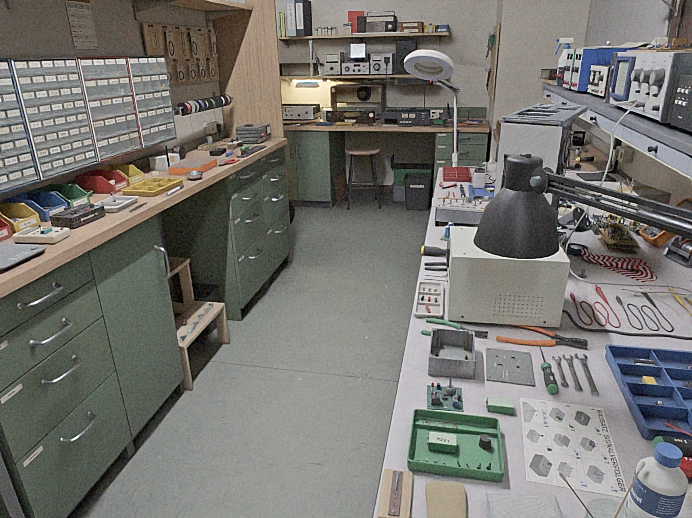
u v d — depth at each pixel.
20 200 1.716
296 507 1.688
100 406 1.697
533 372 1.034
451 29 4.731
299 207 4.993
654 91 1.185
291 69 5.174
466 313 1.203
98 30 2.168
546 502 0.702
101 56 1.986
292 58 5.130
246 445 1.962
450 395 0.967
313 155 4.729
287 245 3.567
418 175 4.894
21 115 1.639
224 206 2.621
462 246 1.212
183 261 2.474
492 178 2.605
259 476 1.816
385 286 3.273
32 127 1.683
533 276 1.139
